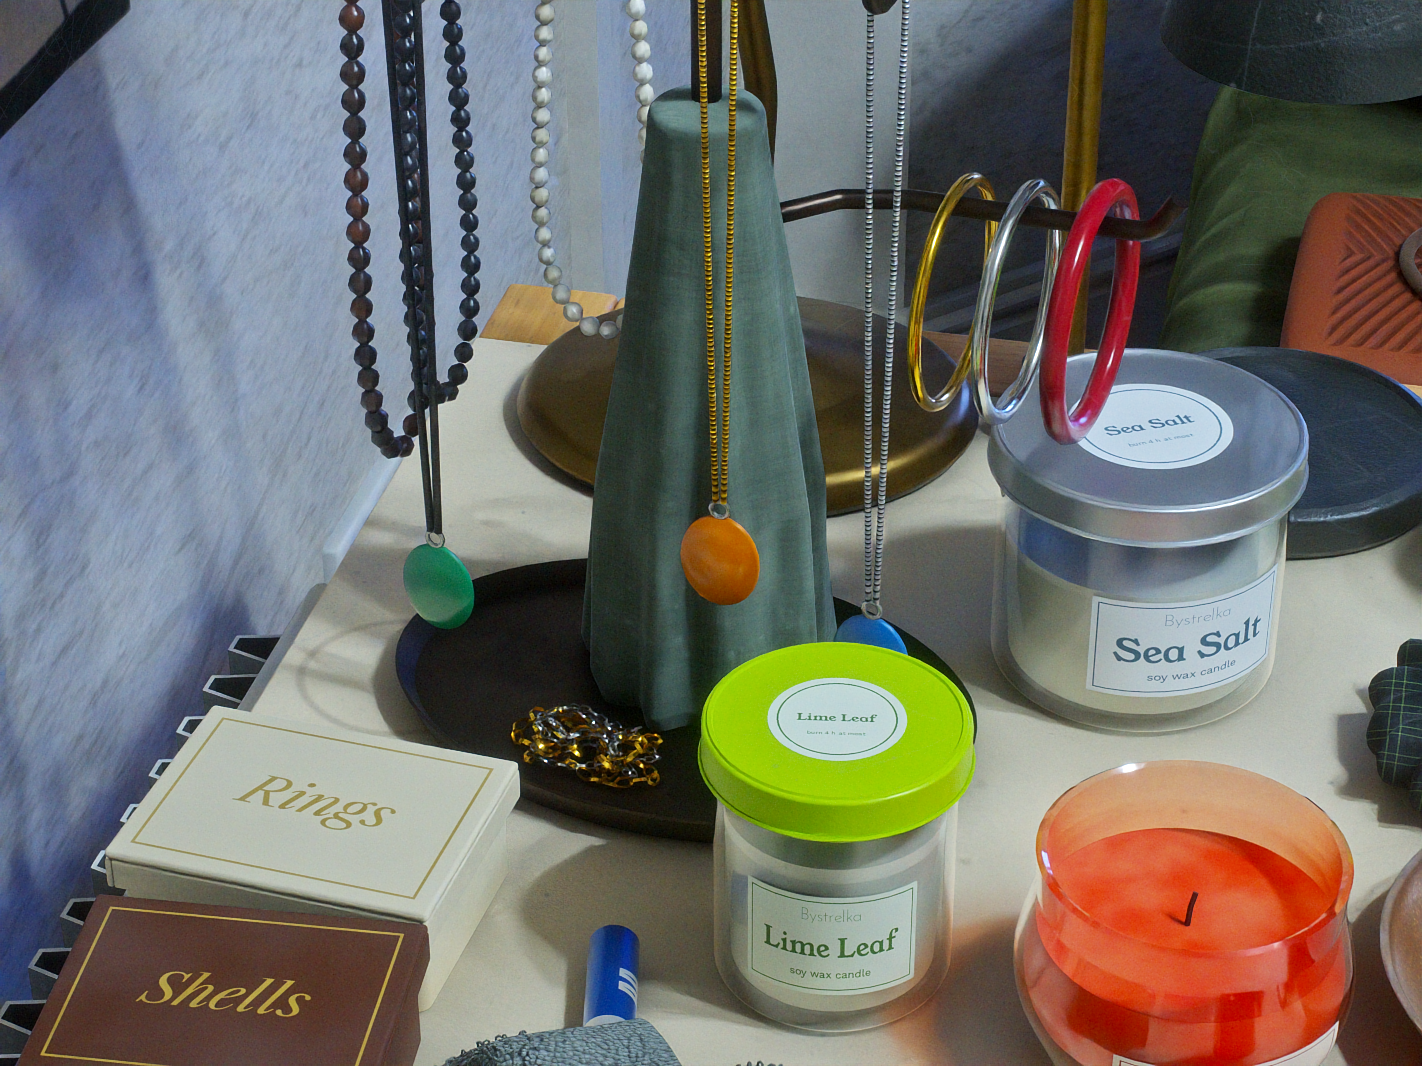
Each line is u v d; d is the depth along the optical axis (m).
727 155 0.913
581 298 1.245
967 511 1.116
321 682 1.032
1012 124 2.459
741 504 0.960
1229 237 1.752
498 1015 0.897
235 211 1.391
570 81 1.909
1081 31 1.074
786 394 0.955
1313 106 1.868
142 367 1.308
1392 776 0.967
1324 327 1.557
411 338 0.947
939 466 1.126
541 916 0.933
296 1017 0.838
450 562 0.986
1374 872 0.949
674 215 0.922
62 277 1.217
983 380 0.935
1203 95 2.568
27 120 1.169
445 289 1.717
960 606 1.067
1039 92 2.460
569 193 1.950
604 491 0.976
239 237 1.399
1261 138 1.847
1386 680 0.989
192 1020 0.837
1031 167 2.493
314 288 1.506
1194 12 1.022
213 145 1.355
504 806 0.924
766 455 0.958
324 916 0.872
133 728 1.347
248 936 0.865
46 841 1.270
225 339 1.398
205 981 0.850
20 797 1.239
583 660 1.031
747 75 1.095
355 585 1.079
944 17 2.367
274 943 0.863
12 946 1.249
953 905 0.937
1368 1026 0.892
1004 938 0.924
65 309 1.224
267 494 1.477
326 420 1.548
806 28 2.374
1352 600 1.069
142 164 1.281
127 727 1.341
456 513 1.116
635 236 0.937
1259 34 1.004
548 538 1.103
